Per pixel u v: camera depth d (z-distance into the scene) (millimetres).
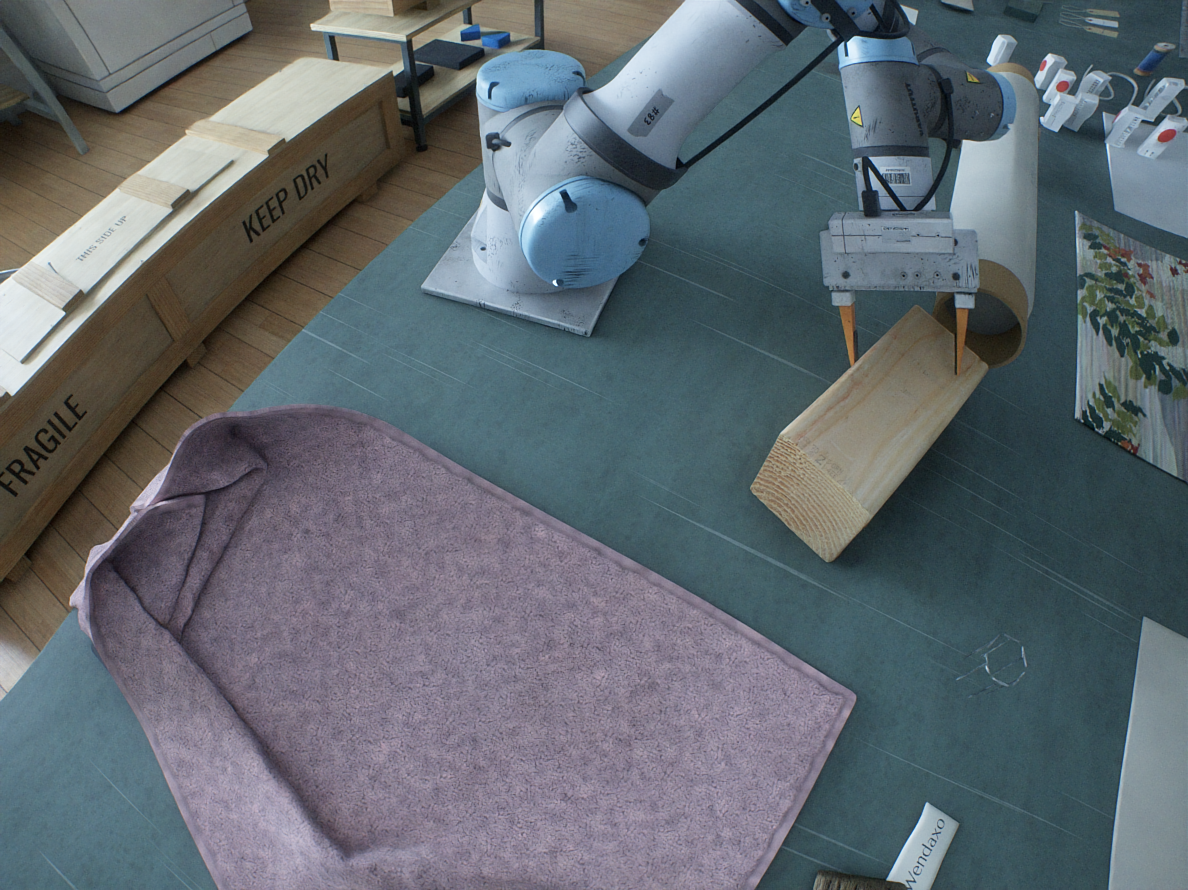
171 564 469
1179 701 433
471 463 549
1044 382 610
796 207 728
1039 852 382
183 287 1595
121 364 1503
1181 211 809
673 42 367
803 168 772
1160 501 537
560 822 407
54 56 2423
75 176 2325
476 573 497
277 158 1650
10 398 1200
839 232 434
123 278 1383
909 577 501
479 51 2329
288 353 607
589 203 417
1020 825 393
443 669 457
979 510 532
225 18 2777
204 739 413
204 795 399
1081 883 371
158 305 1519
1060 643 466
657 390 588
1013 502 536
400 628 471
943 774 419
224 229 1632
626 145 399
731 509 531
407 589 486
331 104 1749
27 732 413
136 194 1525
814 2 319
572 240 441
